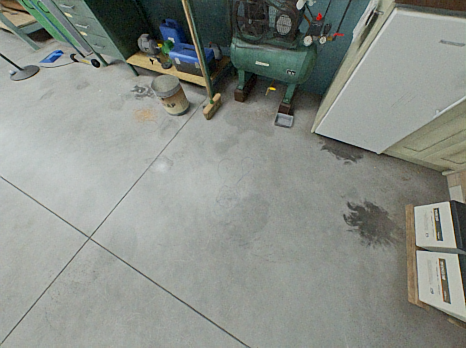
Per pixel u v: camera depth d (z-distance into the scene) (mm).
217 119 1467
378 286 854
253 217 1039
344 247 946
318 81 1498
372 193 1102
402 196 1087
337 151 1273
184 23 1590
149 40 1564
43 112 1557
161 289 865
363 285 857
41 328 799
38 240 997
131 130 1423
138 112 1532
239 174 1191
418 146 1058
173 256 940
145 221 1040
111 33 1485
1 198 1136
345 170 1191
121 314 819
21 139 1396
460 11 574
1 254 963
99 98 1642
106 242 984
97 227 1027
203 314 812
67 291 869
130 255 947
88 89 1717
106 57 2024
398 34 647
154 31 1830
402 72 743
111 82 1769
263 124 1427
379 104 908
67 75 1850
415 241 911
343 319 793
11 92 1717
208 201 1096
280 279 877
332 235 978
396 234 974
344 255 926
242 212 1056
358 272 885
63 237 1002
